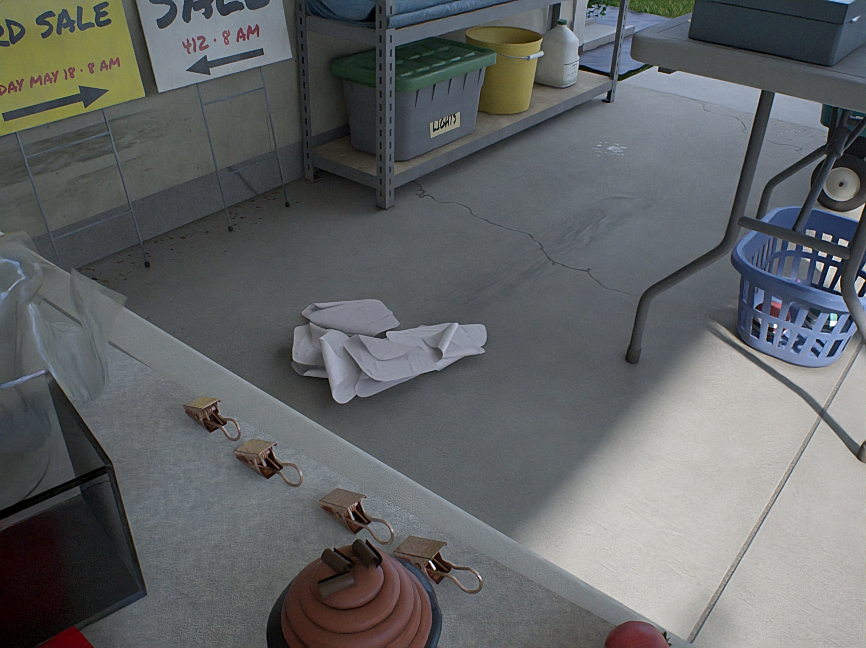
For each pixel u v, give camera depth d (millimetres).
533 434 1562
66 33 1770
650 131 3089
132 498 386
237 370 1706
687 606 1228
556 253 2204
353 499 372
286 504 387
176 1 1967
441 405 1629
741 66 1178
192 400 441
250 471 405
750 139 1403
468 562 360
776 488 1453
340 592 273
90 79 1838
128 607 333
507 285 2047
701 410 1640
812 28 1139
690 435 1573
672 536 1349
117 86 1894
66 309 534
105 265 2070
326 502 377
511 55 2750
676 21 1368
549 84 3198
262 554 360
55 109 1788
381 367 1642
